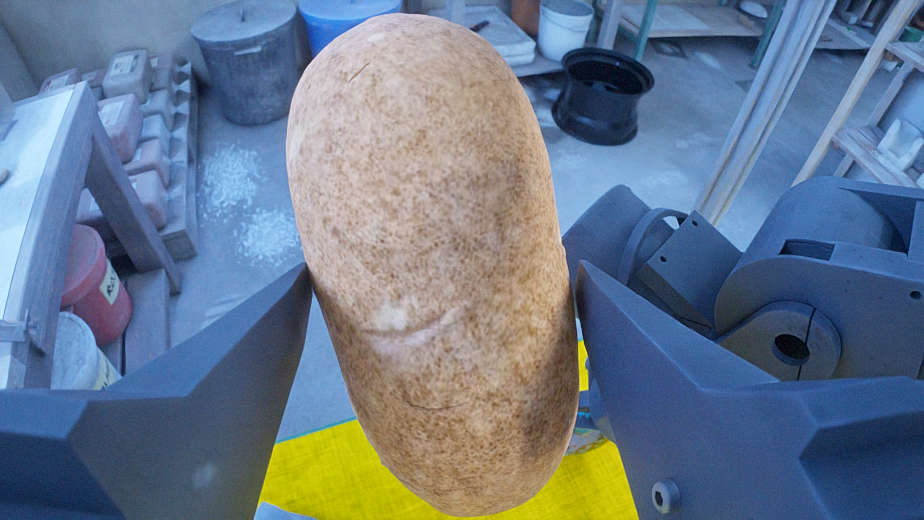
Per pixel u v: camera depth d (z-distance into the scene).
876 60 1.285
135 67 1.748
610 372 0.107
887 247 0.129
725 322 0.159
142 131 1.694
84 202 1.435
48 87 1.661
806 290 0.129
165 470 0.065
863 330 0.119
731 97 2.640
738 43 3.213
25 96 1.834
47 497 0.053
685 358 0.082
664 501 0.080
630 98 2.031
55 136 0.877
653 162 2.156
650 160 2.164
